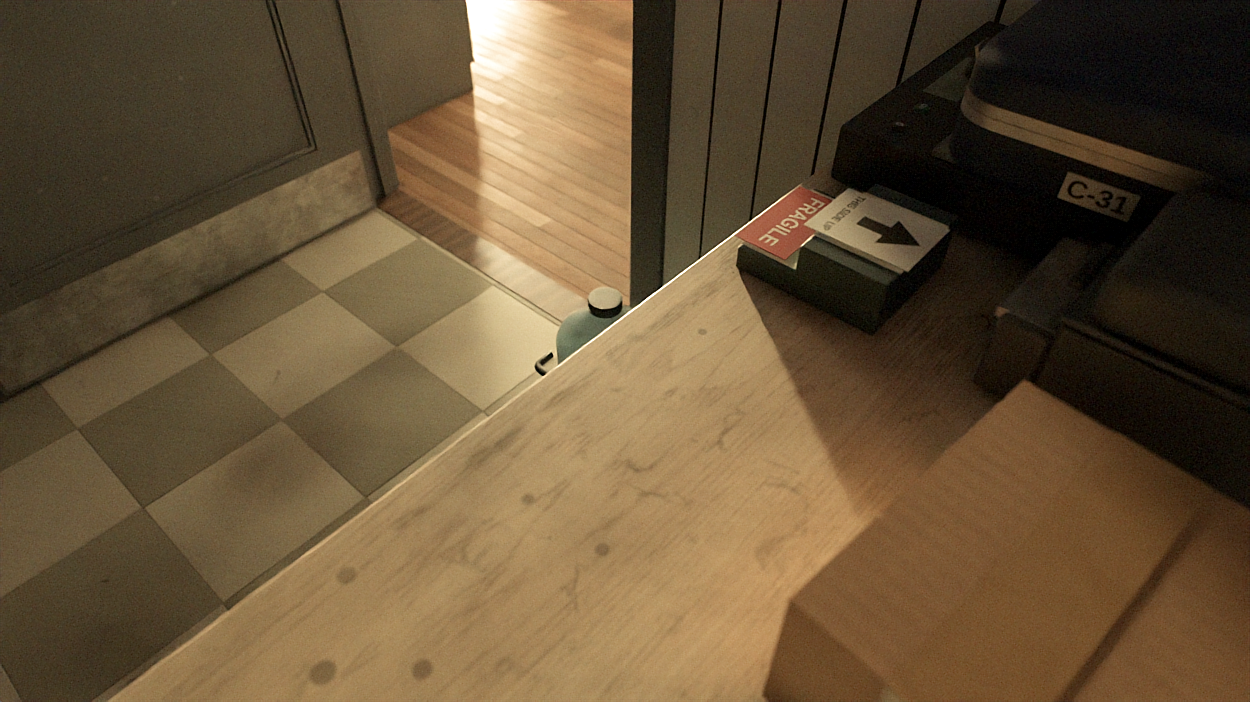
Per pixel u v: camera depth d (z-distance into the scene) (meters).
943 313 0.641
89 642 1.392
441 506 0.511
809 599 0.353
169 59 1.729
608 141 2.605
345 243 2.215
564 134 2.638
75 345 1.850
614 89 2.865
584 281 2.093
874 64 1.079
